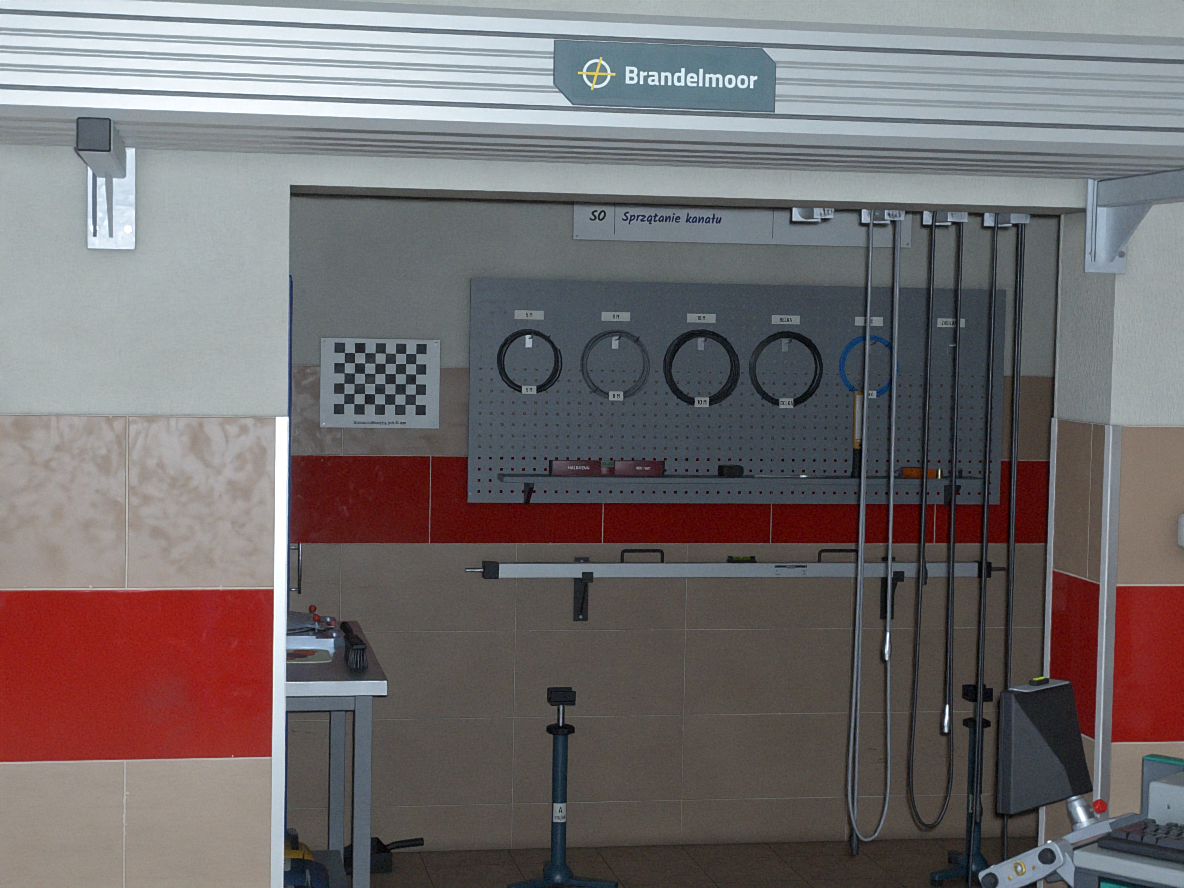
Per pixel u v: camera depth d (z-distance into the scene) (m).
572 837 7.526
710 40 3.258
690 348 7.492
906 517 7.668
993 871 3.579
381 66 3.178
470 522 7.390
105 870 3.779
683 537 7.527
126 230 3.700
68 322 3.711
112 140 3.088
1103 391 4.104
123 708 3.766
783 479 7.404
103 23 3.098
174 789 3.791
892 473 4.367
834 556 7.630
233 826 3.813
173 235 3.732
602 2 3.839
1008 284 7.683
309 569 7.302
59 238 3.699
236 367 3.766
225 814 3.810
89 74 3.099
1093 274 4.154
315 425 7.274
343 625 5.978
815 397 7.562
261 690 3.807
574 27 3.219
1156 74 3.387
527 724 7.471
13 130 3.369
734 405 7.512
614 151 3.540
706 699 7.580
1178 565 4.101
